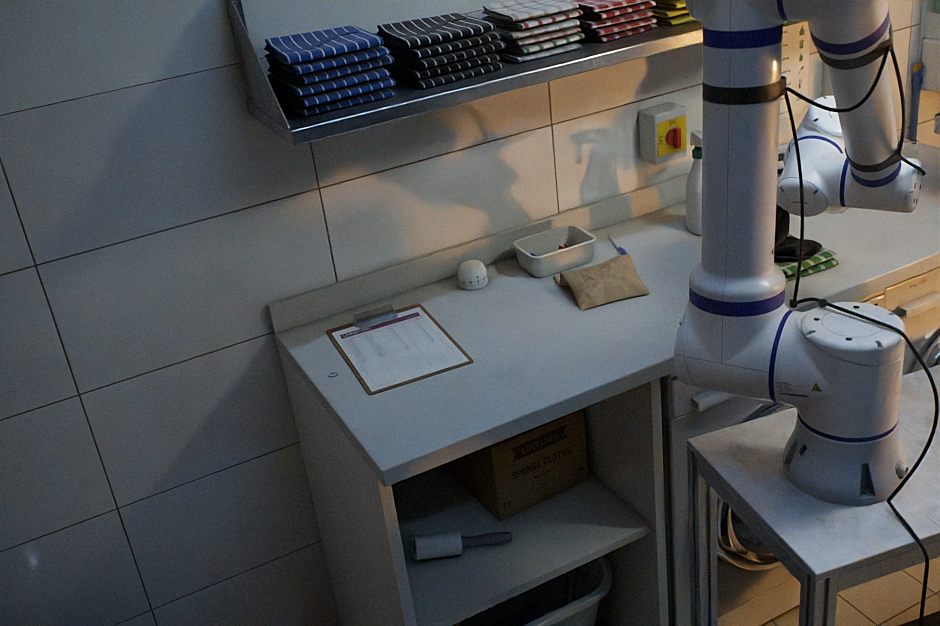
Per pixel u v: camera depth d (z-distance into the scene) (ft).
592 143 8.155
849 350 5.038
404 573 6.238
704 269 5.446
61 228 6.491
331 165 7.187
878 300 7.385
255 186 6.986
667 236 8.118
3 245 6.365
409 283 7.753
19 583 7.225
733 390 5.560
